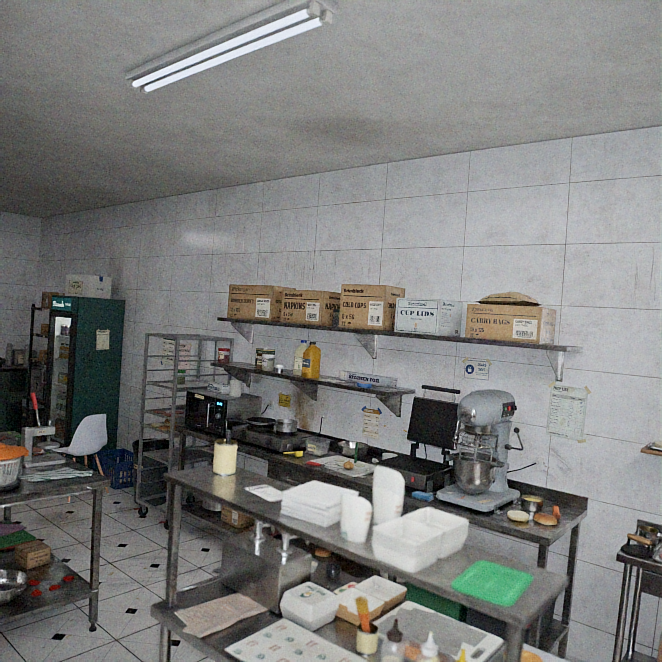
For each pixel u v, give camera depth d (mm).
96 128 3645
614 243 3024
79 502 5086
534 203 3321
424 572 1221
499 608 1077
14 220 7584
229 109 3161
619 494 2960
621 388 2977
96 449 5273
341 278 4261
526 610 1073
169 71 2508
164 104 3140
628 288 2971
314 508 1473
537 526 2744
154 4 2077
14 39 2410
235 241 5072
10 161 4658
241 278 5001
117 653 2886
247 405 4409
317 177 4454
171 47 2431
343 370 4115
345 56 2417
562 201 3214
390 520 1434
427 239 3789
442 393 3677
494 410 2981
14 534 3634
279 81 2731
